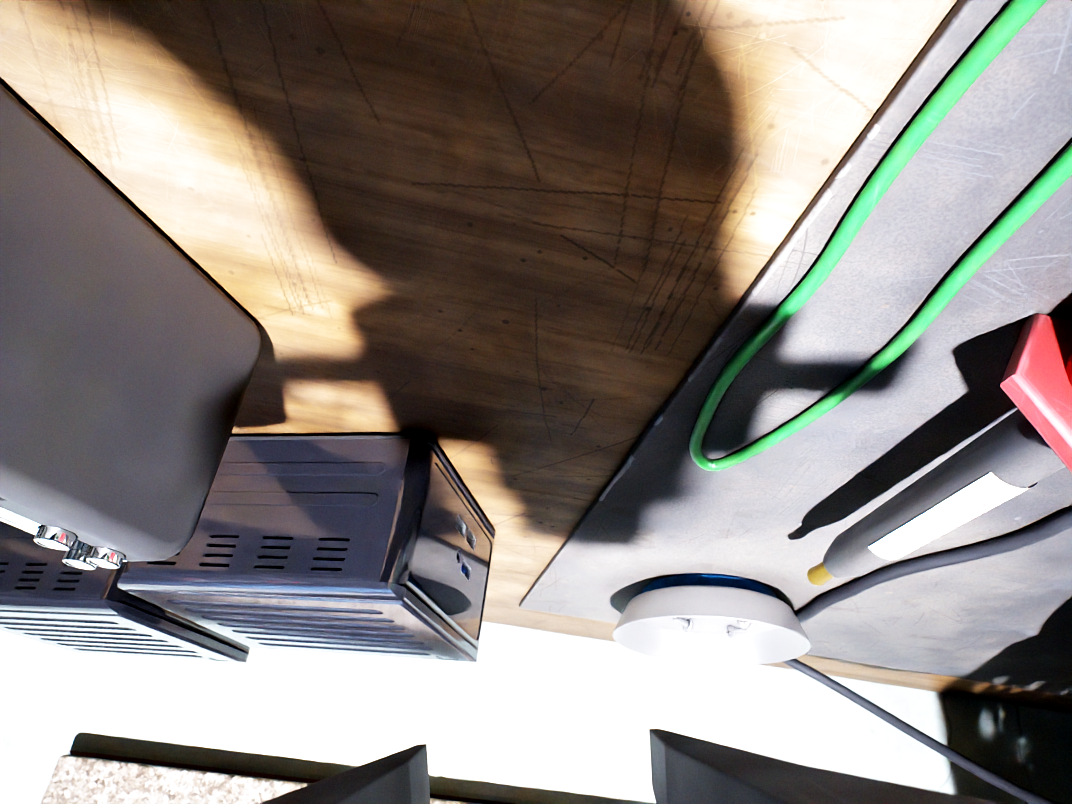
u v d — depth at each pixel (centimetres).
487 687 51.7
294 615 28.8
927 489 21.9
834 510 29.8
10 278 15.5
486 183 17.0
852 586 36.4
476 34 13.8
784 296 18.8
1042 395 16.6
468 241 18.8
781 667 56.7
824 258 17.0
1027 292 17.7
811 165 15.6
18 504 15.7
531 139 15.8
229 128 16.4
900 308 18.7
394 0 13.4
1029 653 44.9
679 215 17.3
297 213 18.5
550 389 24.6
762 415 23.9
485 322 21.7
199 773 43.9
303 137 16.4
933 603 38.6
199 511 19.8
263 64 14.9
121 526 17.5
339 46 14.3
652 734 11.6
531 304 20.8
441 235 18.7
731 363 21.1
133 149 17.2
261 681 48.8
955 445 24.3
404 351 23.5
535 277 19.7
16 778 43.4
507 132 15.7
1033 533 28.7
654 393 24.2
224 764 46.0
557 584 42.5
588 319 21.1
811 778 7.7
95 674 46.9
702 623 42.2
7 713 44.9
